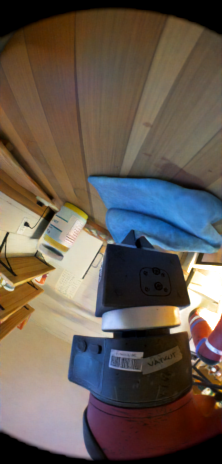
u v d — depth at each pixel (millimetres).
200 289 1103
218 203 68
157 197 99
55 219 334
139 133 64
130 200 148
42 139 112
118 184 114
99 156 106
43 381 584
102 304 84
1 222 504
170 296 97
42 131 97
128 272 106
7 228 570
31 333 1183
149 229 142
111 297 88
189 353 58
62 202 414
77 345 83
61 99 54
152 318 75
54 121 79
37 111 69
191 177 74
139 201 140
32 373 610
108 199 182
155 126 54
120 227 175
